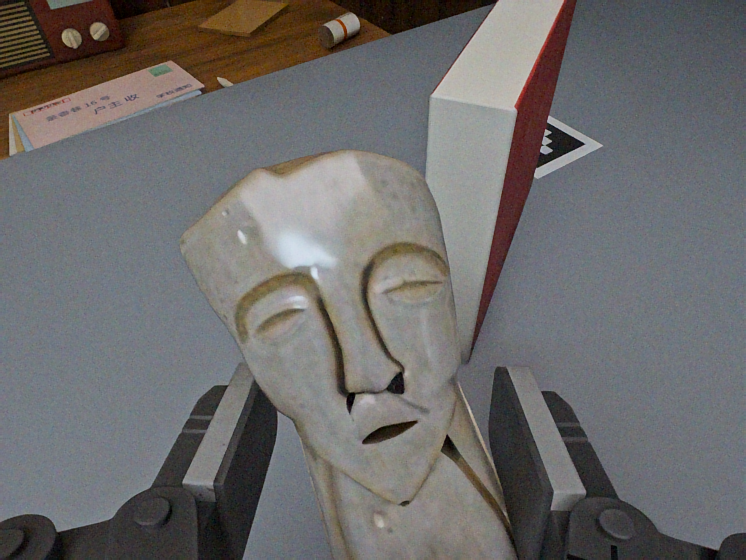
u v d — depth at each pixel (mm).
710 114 465
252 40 787
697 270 334
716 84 503
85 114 630
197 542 68
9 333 320
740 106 473
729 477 241
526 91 182
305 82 539
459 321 263
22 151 587
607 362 288
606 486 83
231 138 468
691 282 327
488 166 191
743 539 68
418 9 1249
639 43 574
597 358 291
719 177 400
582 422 264
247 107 507
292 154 446
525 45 205
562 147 437
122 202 409
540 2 237
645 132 448
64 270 358
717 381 277
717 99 483
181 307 330
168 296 337
